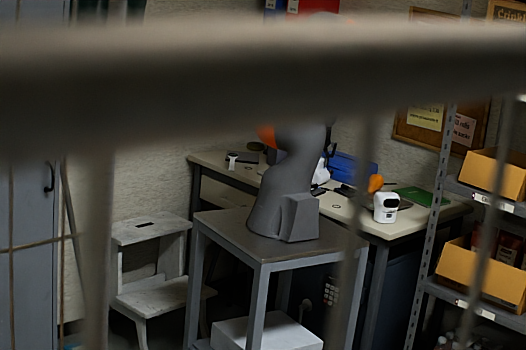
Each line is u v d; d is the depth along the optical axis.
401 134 3.511
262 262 2.562
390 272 3.095
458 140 3.306
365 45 0.163
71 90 0.113
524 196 2.702
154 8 3.264
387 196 2.947
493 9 2.673
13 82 0.106
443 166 2.847
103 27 0.122
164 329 3.574
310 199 2.707
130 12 3.078
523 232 3.157
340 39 0.159
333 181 3.436
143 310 3.184
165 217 3.500
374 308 3.006
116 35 0.122
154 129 0.128
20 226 2.550
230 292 3.831
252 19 0.149
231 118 0.140
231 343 2.894
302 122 0.159
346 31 0.163
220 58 0.134
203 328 3.482
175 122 0.130
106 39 0.120
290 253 2.631
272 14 3.559
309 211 2.721
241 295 4.004
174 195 3.641
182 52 0.128
